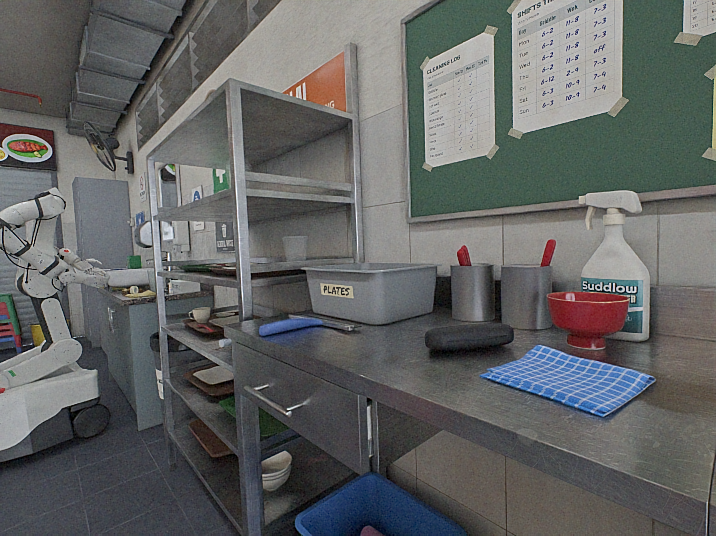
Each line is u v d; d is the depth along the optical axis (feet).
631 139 2.204
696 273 2.065
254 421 2.954
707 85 1.943
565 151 2.480
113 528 4.526
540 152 2.601
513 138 2.739
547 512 2.795
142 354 6.994
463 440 3.325
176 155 5.194
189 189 8.620
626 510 2.402
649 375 1.436
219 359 3.719
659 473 0.908
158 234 5.474
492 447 1.194
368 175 4.014
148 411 7.086
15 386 6.243
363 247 4.160
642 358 1.757
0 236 5.653
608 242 2.111
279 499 4.011
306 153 4.881
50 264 6.219
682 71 2.013
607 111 2.283
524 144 2.681
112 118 13.370
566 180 2.488
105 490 5.261
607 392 1.346
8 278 13.793
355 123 4.015
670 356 1.770
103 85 10.741
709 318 1.997
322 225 4.724
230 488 4.227
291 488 4.186
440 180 3.254
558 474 1.042
